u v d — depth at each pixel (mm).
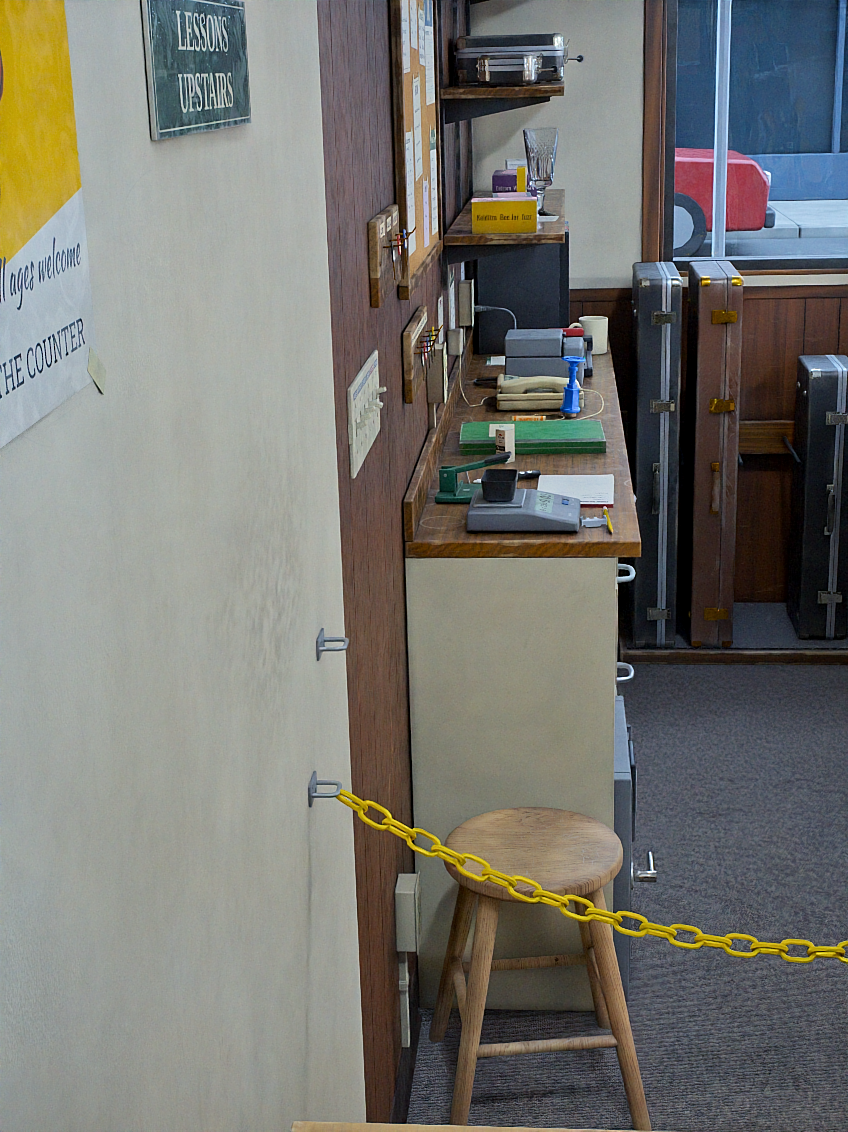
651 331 4386
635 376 4527
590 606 2730
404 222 2606
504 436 3220
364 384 2163
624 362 4887
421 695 2803
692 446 4565
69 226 896
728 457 4471
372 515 2301
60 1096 880
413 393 2741
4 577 793
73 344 903
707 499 4511
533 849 2618
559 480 3067
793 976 3056
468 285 4128
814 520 4570
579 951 2926
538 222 3675
